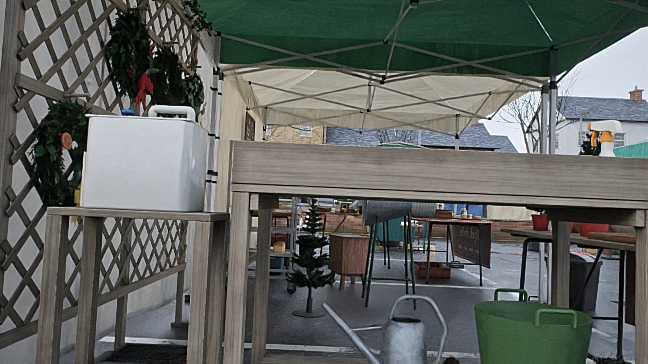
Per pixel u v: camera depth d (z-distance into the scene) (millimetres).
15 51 1399
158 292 3027
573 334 1283
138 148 1240
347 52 4192
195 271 1202
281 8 3890
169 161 1238
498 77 4264
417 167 1204
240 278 1195
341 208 7110
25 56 1425
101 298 1968
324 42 4200
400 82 6594
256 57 4192
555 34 3993
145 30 2136
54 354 1206
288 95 7022
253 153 1208
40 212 1533
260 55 4193
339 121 7289
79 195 1554
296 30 4121
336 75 6515
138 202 1232
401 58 4188
